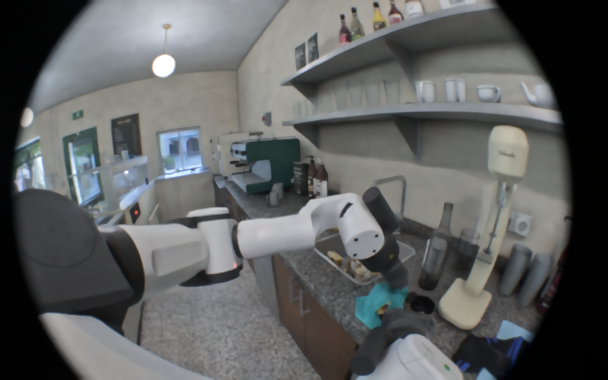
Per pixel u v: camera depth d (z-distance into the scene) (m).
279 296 1.209
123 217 1.496
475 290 0.399
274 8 1.563
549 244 0.278
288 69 1.747
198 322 1.367
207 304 1.587
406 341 0.172
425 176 0.813
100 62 1.514
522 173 0.228
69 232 0.078
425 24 0.415
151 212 2.447
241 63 3.189
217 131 3.696
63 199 0.089
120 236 0.143
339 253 1.016
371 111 0.746
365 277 0.694
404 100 0.818
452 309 0.387
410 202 0.916
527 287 0.283
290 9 1.443
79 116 2.212
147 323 1.243
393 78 0.832
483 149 0.529
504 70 0.342
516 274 0.335
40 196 0.066
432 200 0.796
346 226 0.314
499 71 0.363
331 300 0.564
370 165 1.129
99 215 1.361
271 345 1.197
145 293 0.153
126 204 1.620
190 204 3.343
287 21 1.547
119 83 2.490
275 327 1.366
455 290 0.450
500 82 0.378
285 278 1.017
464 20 0.302
